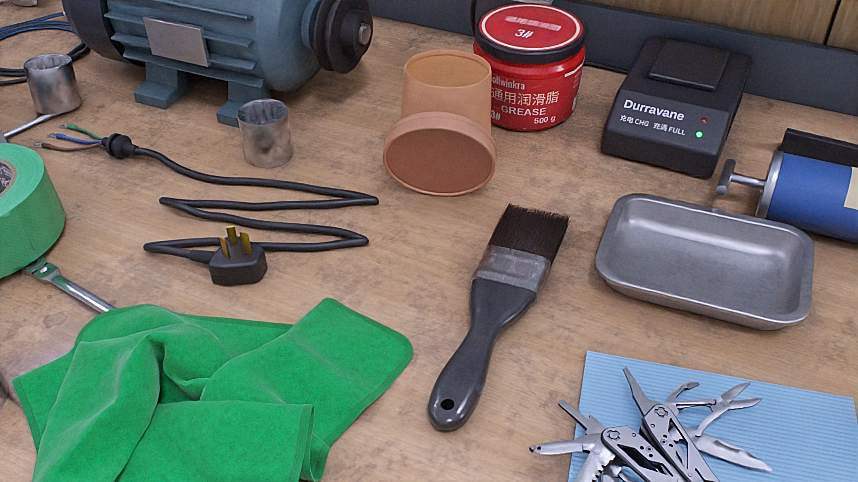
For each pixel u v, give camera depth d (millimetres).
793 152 728
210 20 734
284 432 484
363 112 801
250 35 723
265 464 477
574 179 713
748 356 559
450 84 677
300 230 661
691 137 696
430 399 522
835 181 617
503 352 566
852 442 501
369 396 530
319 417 519
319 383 527
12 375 558
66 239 665
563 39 726
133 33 781
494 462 499
